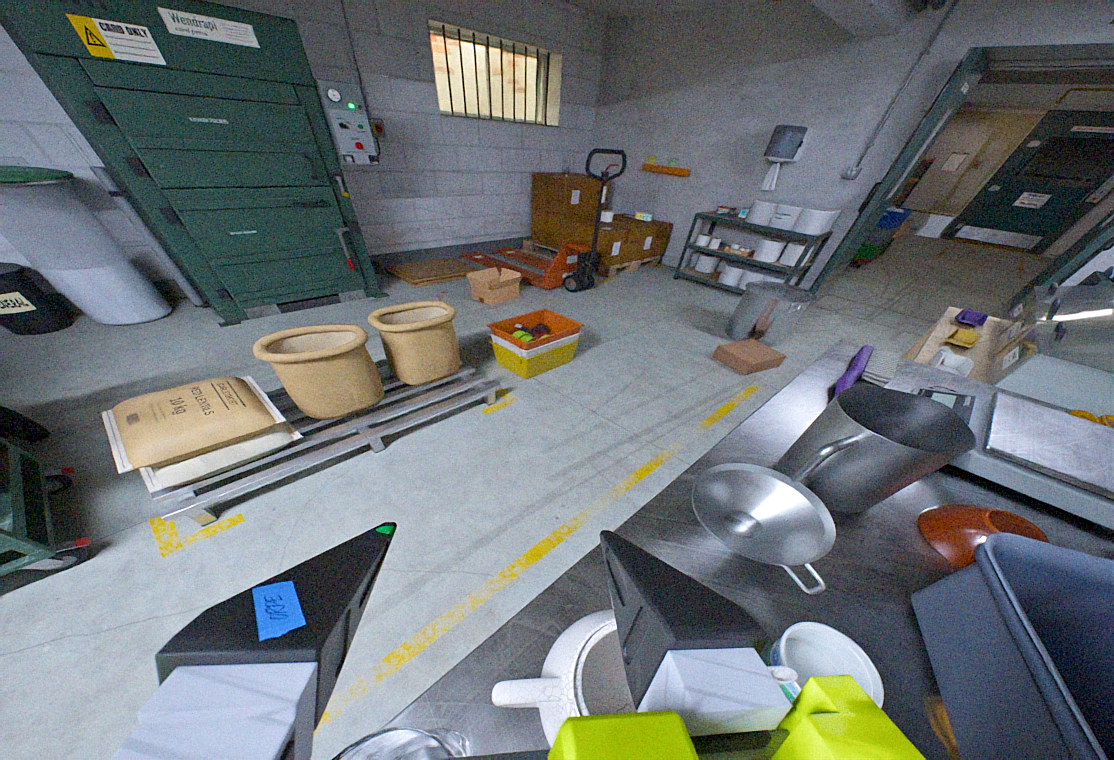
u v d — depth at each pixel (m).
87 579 1.047
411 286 3.033
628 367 2.241
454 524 1.279
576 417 1.810
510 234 3.996
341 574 0.098
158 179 1.739
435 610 1.051
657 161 3.628
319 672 0.077
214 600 1.028
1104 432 0.581
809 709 0.088
